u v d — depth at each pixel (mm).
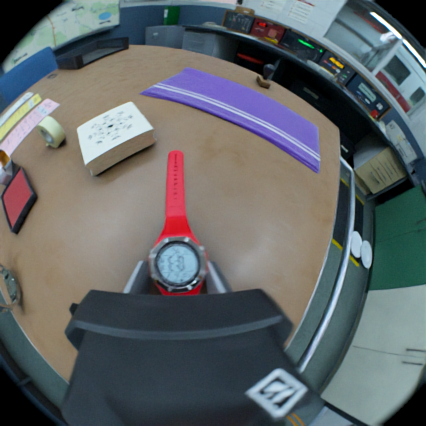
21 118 134
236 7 665
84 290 109
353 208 248
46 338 66
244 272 152
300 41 796
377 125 818
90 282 113
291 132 252
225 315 58
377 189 1284
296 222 187
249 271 154
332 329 854
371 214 1453
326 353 769
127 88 216
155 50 332
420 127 578
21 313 60
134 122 149
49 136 127
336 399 381
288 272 162
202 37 964
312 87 1183
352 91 936
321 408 500
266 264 160
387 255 929
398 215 955
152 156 174
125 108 155
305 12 484
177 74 256
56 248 111
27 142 129
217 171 185
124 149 147
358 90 874
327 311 170
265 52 1215
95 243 127
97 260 123
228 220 167
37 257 98
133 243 138
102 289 115
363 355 540
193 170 179
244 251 160
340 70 831
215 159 191
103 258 125
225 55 1311
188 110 216
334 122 1548
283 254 168
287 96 330
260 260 160
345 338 839
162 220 152
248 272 153
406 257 685
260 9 669
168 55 316
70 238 120
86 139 128
